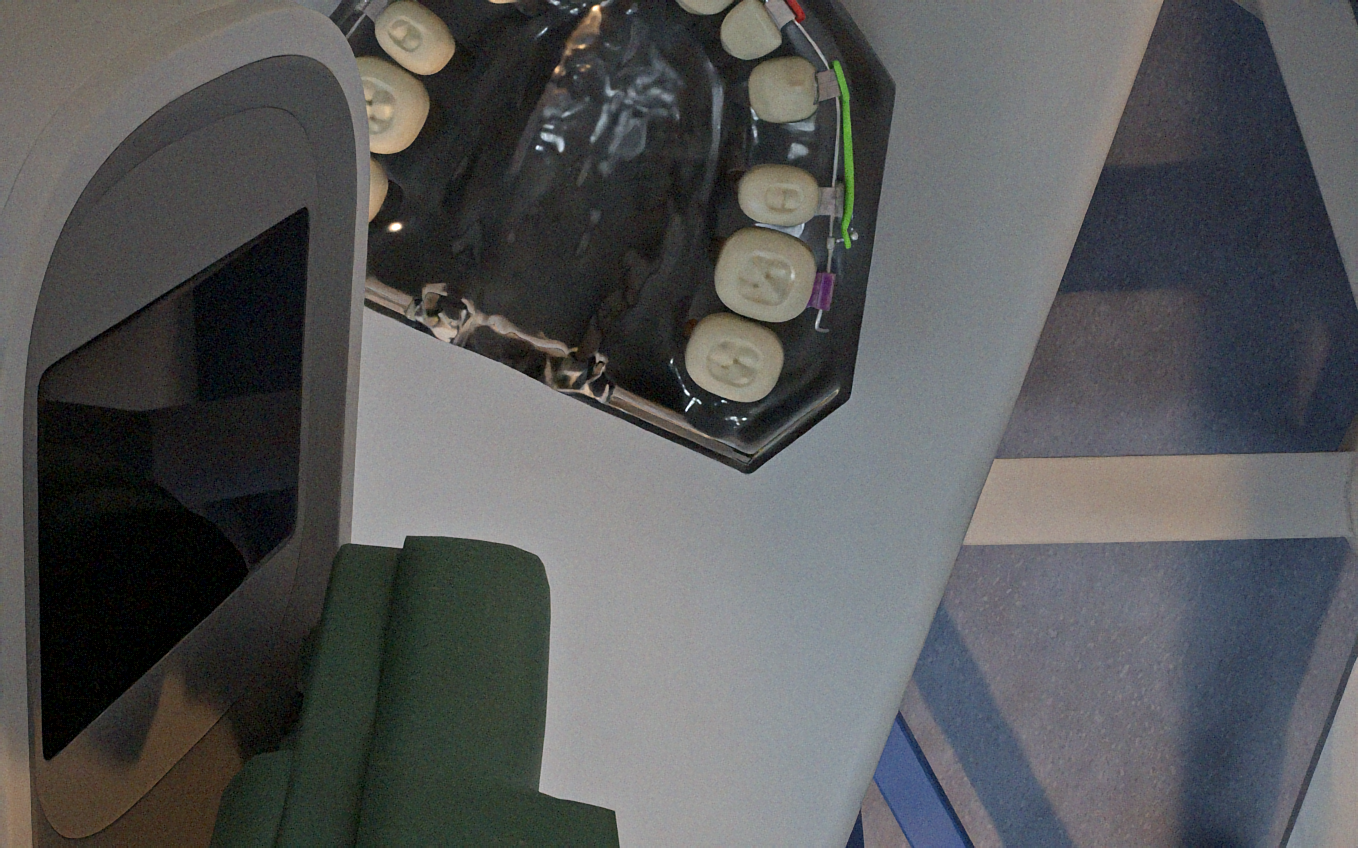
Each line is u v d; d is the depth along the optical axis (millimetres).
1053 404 1199
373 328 294
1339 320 1186
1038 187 287
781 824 303
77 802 105
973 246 289
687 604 298
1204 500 1070
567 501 296
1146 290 1188
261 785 98
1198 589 1213
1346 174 1043
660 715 301
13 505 92
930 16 284
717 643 299
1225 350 1191
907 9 284
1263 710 1223
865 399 293
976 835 1241
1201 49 1166
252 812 96
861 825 796
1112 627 1218
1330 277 1183
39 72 93
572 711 301
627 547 297
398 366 294
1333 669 1218
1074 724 1228
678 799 303
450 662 106
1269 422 1197
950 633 1222
